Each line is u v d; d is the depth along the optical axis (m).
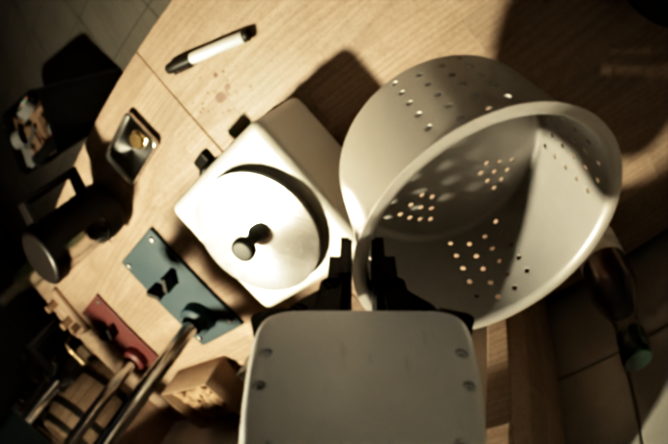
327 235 0.412
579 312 0.469
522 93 0.201
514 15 0.360
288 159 0.385
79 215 0.550
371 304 0.254
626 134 0.378
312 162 0.407
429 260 0.348
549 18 0.349
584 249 0.269
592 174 0.248
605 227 0.253
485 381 0.455
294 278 0.434
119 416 0.499
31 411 0.395
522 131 0.307
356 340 0.166
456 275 0.335
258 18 0.439
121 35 1.451
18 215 2.381
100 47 1.506
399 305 0.200
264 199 0.392
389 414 0.131
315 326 0.177
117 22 1.424
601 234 0.258
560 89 0.383
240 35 0.438
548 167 0.307
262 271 0.439
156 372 0.587
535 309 0.437
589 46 0.348
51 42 1.561
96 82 1.381
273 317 0.185
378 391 0.140
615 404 0.320
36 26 1.536
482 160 0.320
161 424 1.030
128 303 0.807
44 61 1.631
